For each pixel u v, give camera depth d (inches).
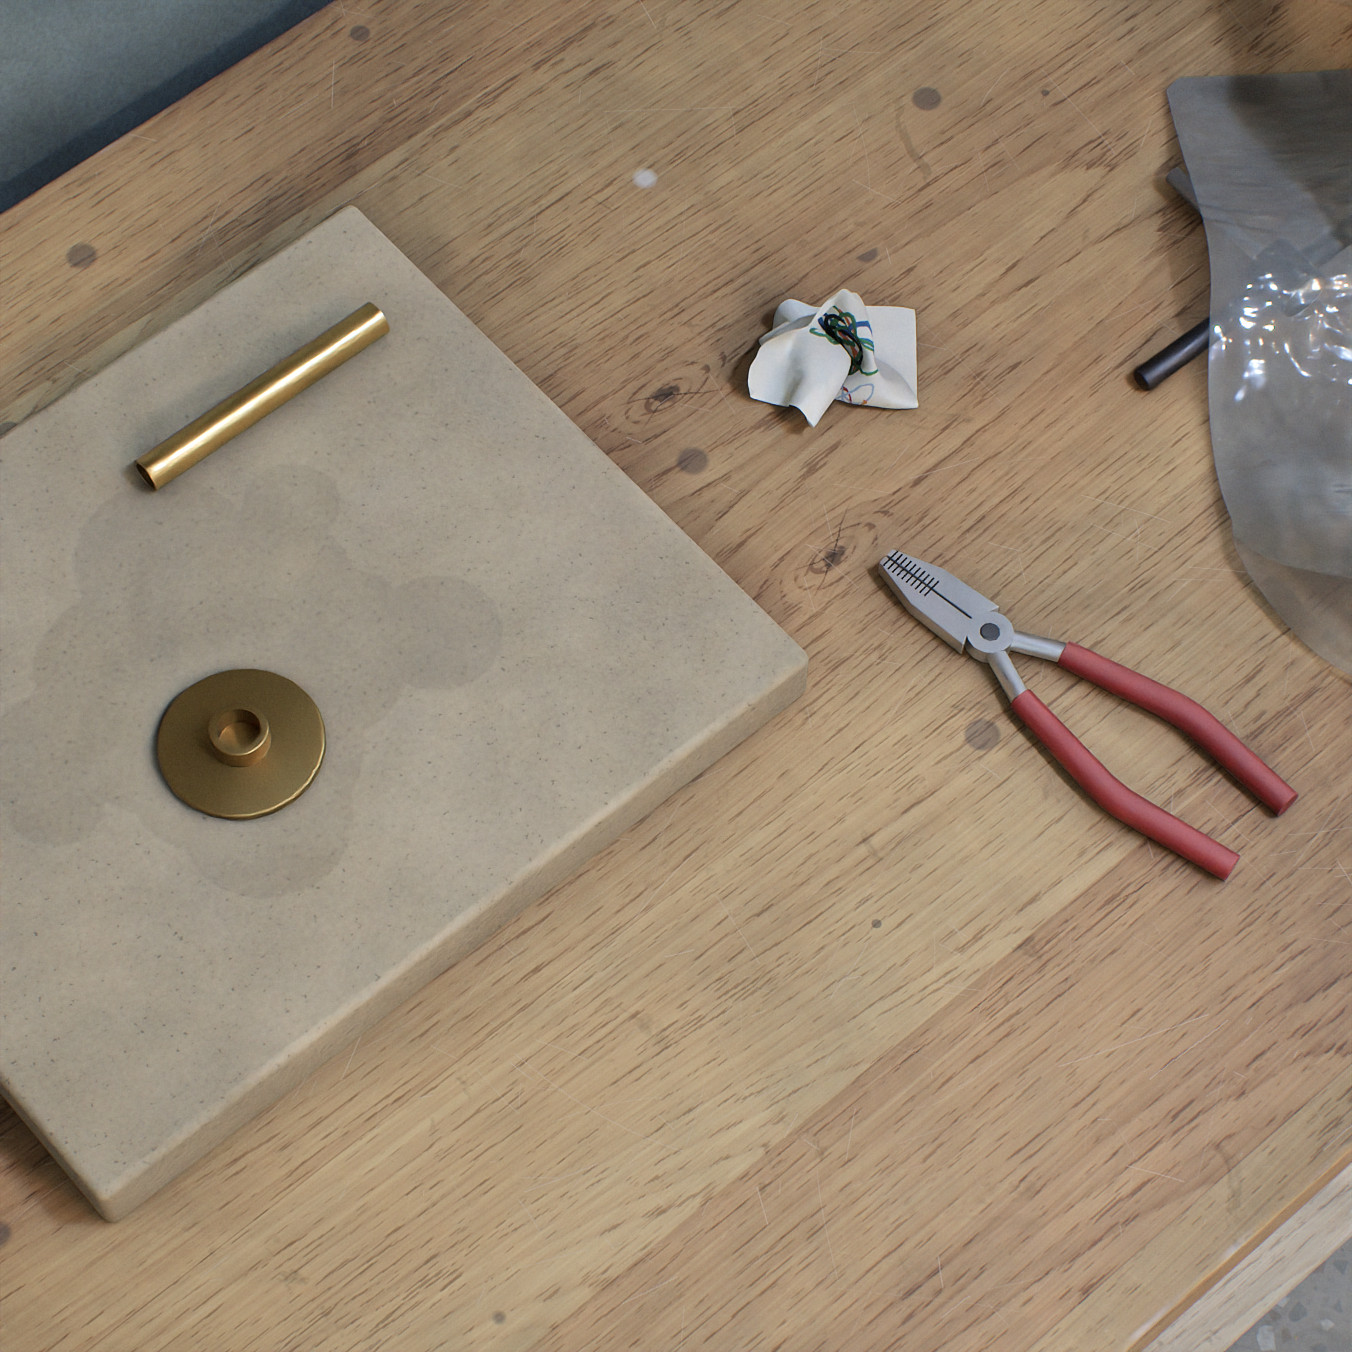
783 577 47.91
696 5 53.00
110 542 46.69
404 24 52.74
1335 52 52.71
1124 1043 44.49
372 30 52.68
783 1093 44.08
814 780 46.33
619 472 47.38
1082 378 49.64
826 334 49.12
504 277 50.40
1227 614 47.71
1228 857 45.36
